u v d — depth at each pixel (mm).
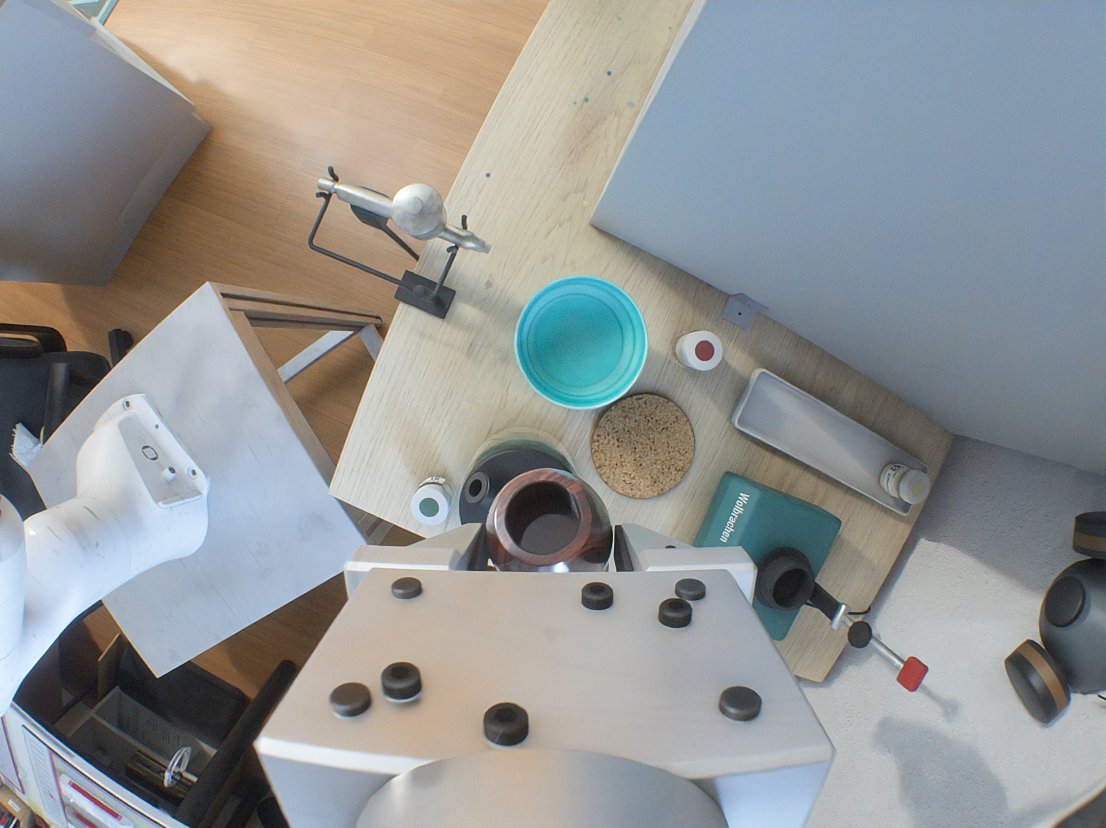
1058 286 149
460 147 1225
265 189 1224
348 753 58
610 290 406
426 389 478
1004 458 448
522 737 61
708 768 56
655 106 207
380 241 1262
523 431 456
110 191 1011
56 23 494
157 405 568
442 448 488
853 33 107
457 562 121
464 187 446
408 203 317
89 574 390
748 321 471
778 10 115
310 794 59
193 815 819
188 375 563
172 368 561
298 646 1459
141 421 558
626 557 144
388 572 106
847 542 517
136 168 1039
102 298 1253
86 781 726
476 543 154
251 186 1221
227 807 1453
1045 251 137
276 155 1208
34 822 771
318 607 1435
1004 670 350
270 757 57
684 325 473
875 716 479
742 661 76
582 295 433
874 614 558
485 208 450
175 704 1389
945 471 534
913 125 130
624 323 430
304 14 1130
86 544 395
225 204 1226
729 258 367
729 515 459
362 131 1207
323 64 1165
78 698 1275
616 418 480
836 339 422
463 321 468
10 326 717
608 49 424
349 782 58
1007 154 110
